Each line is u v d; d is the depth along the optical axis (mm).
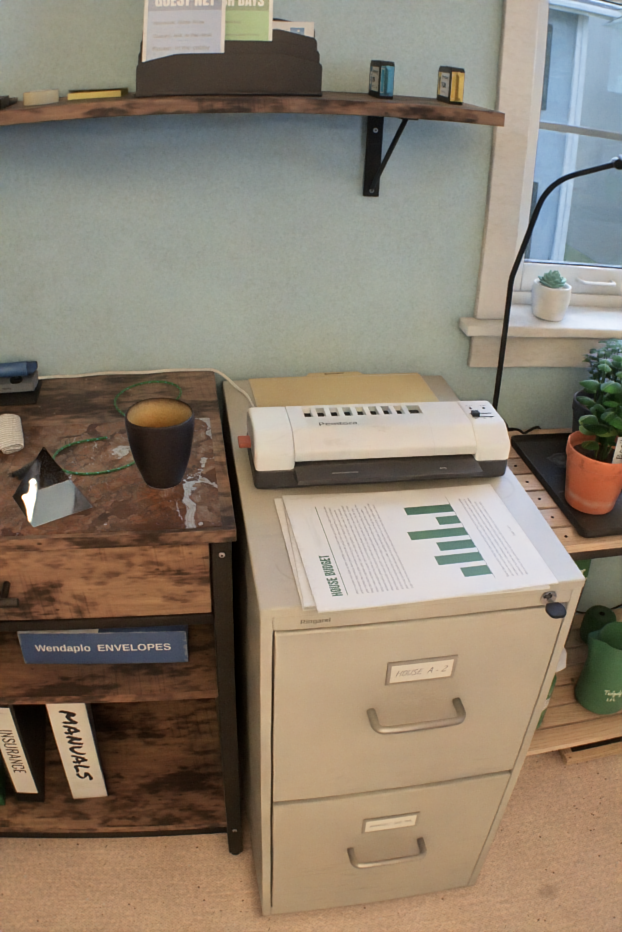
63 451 1044
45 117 872
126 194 1144
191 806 1263
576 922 1167
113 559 930
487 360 1383
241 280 1250
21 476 977
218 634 1014
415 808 1067
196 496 964
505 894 1232
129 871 1247
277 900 1155
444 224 1255
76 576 934
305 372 1353
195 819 1239
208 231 1199
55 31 989
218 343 1299
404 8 1058
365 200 1214
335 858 1107
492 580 867
